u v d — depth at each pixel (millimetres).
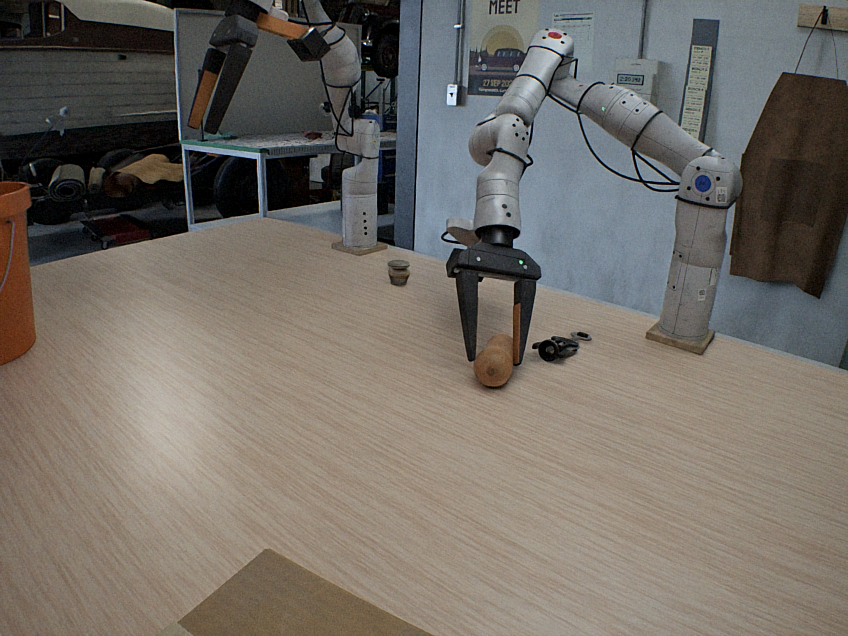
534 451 680
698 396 819
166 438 665
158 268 1302
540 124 2643
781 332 2195
